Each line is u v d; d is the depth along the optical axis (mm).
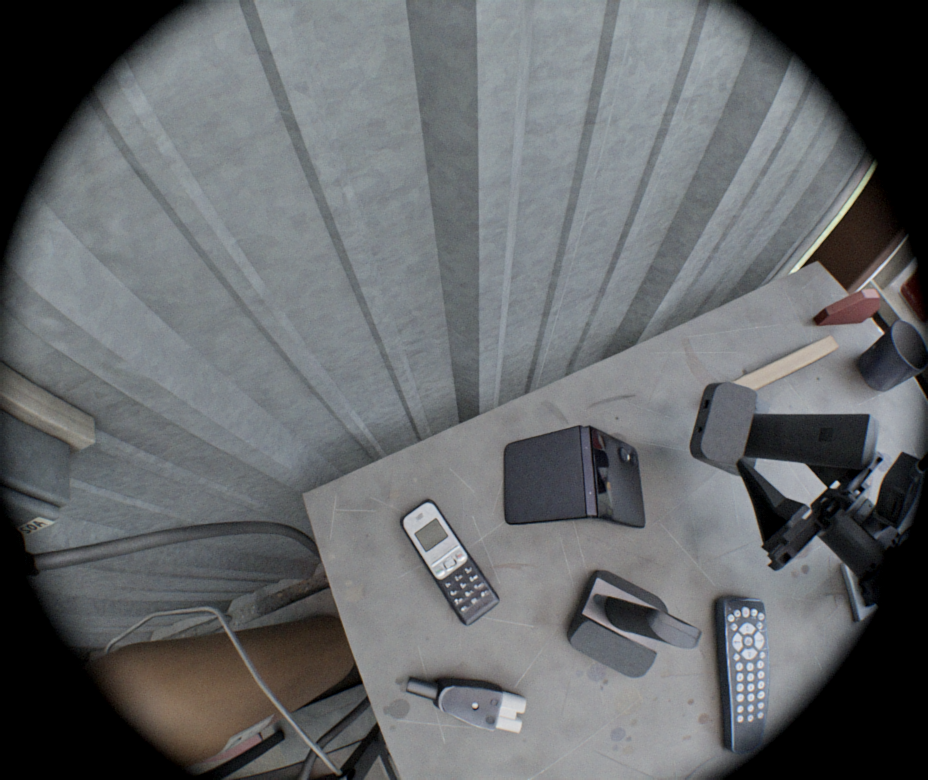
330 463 653
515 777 372
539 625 438
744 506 480
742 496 486
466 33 197
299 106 212
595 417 542
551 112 289
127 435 380
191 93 185
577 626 411
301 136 227
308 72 200
